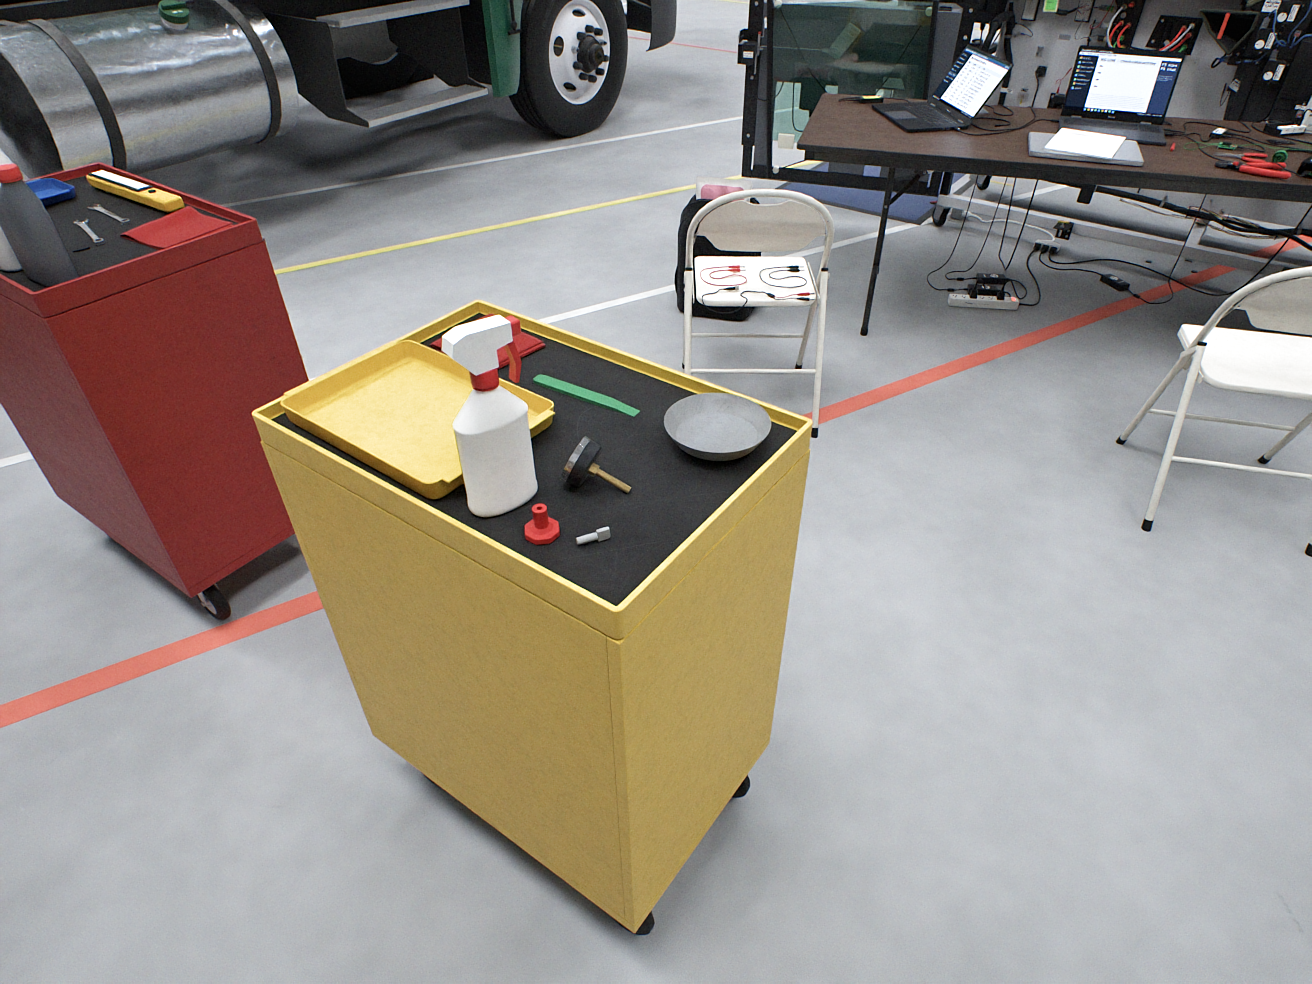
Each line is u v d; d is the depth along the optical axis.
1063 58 3.817
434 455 1.134
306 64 4.188
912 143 2.925
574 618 0.947
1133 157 2.737
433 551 1.071
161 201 1.826
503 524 1.027
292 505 1.279
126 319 1.635
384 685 1.475
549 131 5.456
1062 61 3.825
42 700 1.947
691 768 1.304
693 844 1.482
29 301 1.519
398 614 1.258
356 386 1.273
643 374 1.311
